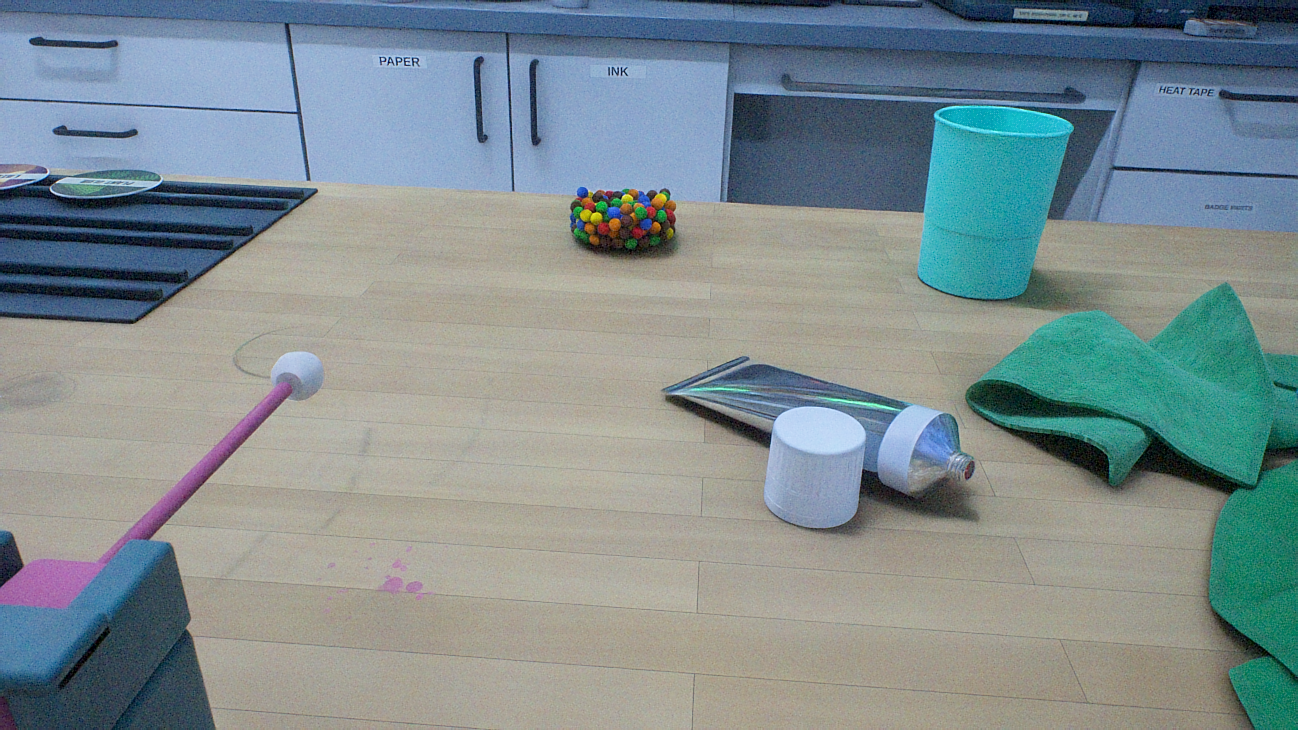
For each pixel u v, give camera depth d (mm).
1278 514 352
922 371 456
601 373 443
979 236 523
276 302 505
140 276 517
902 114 2199
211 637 280
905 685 272
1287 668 268
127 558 167
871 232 646
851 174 2272
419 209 659
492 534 330
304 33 1662
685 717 259
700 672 274
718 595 305
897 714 262
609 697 264
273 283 529
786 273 570
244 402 407
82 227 594
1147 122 1632
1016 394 429
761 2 1820
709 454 382
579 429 396
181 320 481
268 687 264
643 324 495
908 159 2246
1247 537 339
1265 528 344
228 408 402
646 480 363
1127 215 1708
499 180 1760
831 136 2234
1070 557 329
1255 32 1575
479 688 266
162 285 513
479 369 442
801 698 266
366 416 400
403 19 1619
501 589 304
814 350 473
